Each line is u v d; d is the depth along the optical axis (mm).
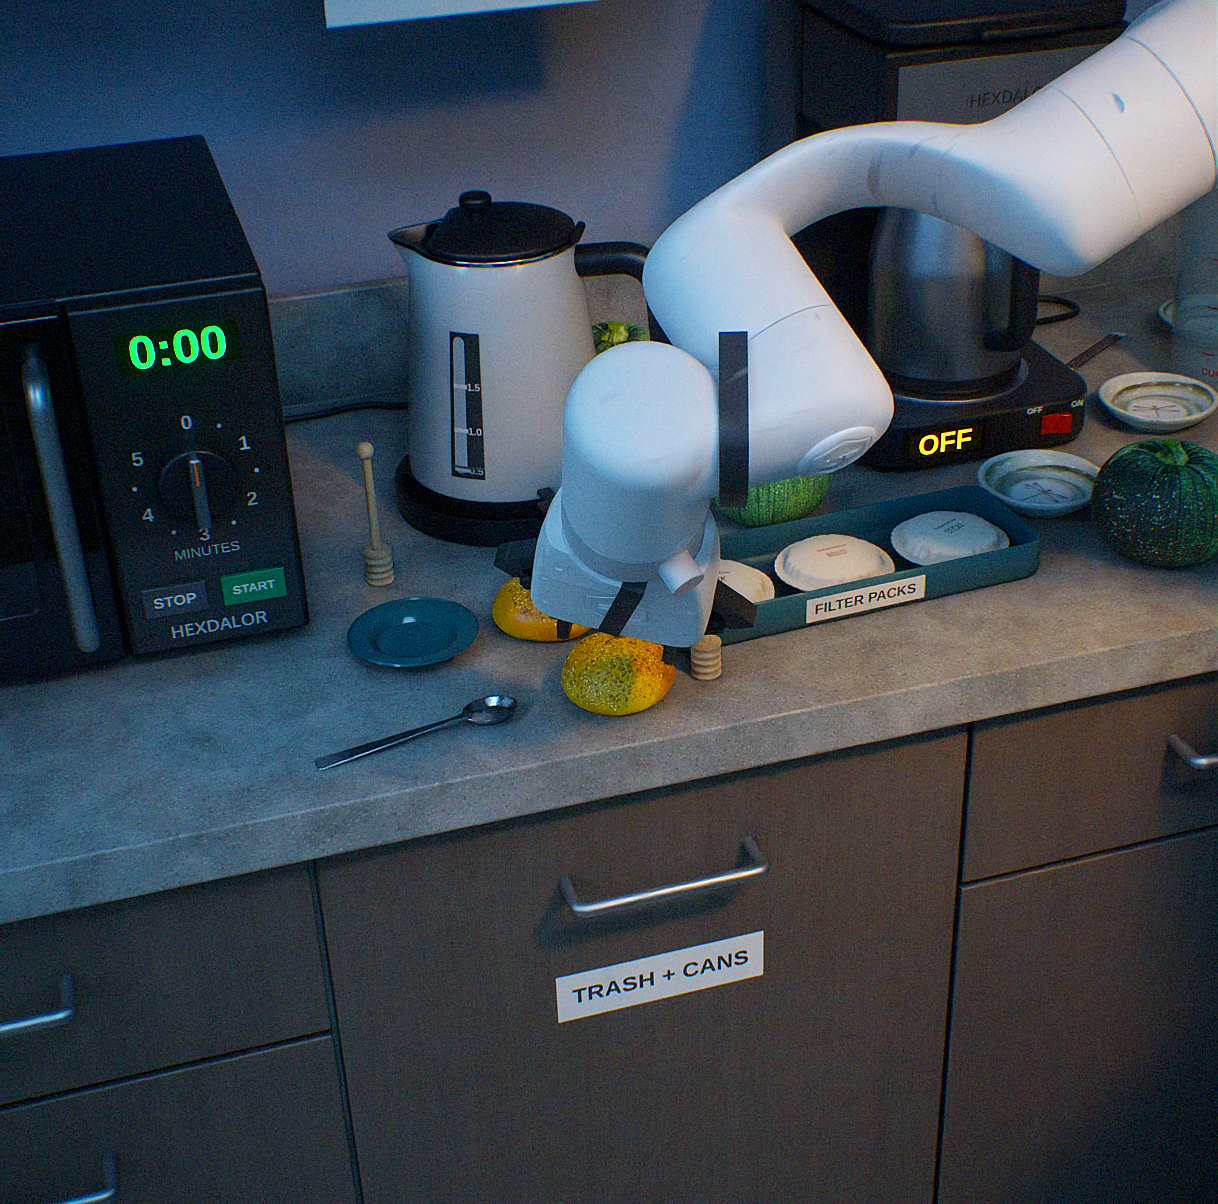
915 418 1461
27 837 1105
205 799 1132
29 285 1162
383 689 1232
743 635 1263
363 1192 1308
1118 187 849
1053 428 1490
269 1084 1235
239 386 1181
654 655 1200
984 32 1302
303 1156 1274
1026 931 1380
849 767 1253
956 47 1320
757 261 872
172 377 1165
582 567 970
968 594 1315
